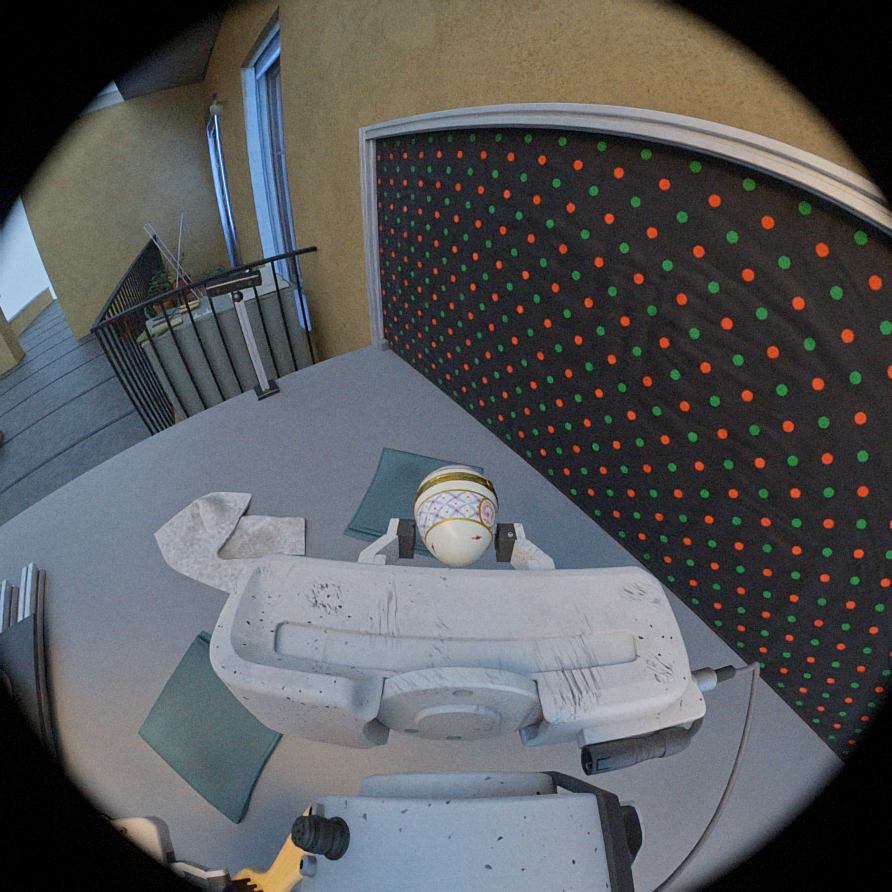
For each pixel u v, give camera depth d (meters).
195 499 0.568
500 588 0.141
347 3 0.467
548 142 0.327
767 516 0.313
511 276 0.500
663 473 0.430
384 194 0.648
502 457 0.687
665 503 0.445
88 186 2.194
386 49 0.517
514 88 0.407
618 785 0.288
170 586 0.441
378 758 0.320
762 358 0.263
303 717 0.090
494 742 0.342
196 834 0.196
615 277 0.366
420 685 0.090
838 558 0.236
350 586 0.136
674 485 0.421
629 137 0.252
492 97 0.448
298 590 0.131
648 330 0.364
